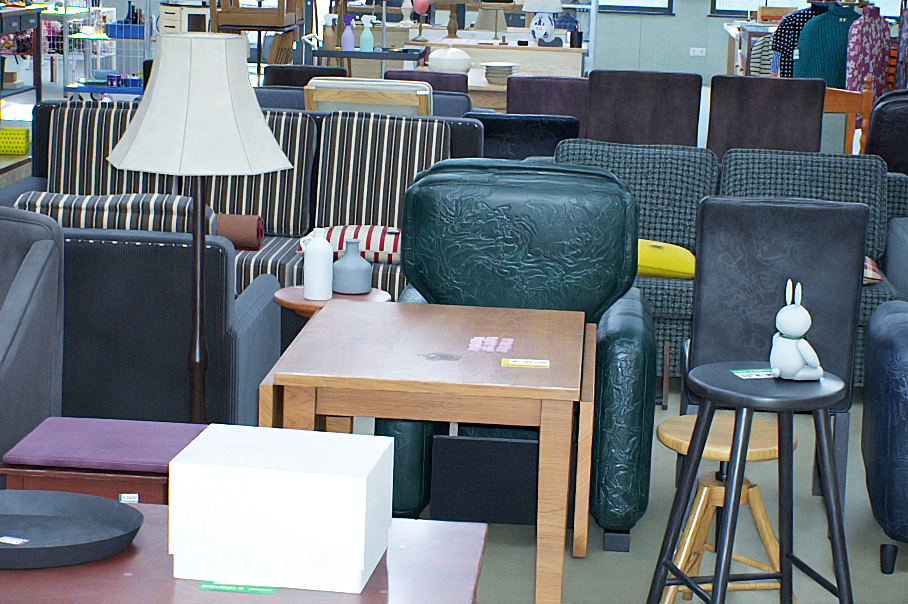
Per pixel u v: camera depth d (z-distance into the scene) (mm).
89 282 5034
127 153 4523
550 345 4227
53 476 4065
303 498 2475
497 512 5168
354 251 5605
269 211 7376
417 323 4406
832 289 5223
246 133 4542
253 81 19156
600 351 5072
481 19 14214
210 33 4701
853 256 5192
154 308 5038
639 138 8130
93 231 5074
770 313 5260
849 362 5285
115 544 2590
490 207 4882
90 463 4063
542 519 3961
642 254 6862
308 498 2474
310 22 21054
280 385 3995
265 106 9707
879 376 5009
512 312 4568
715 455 4389
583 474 3881
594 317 5018
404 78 10015
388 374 3906
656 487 5803
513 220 4887
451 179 4892
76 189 7429
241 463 2499
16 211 4642
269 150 4596
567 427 3916
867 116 9100
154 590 2479
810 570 4177
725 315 5269
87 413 5104
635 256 4945
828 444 3982
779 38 10766
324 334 4256
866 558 5214
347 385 3885
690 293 6810
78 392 5094
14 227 4624
